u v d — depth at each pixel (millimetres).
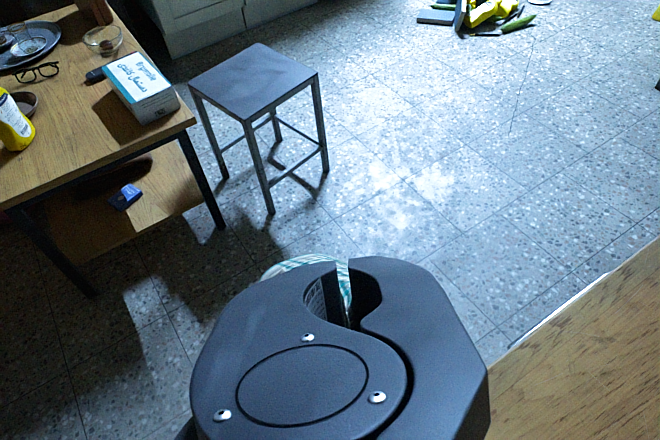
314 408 85
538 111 1833
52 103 1326
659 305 388
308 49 2280
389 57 2171
